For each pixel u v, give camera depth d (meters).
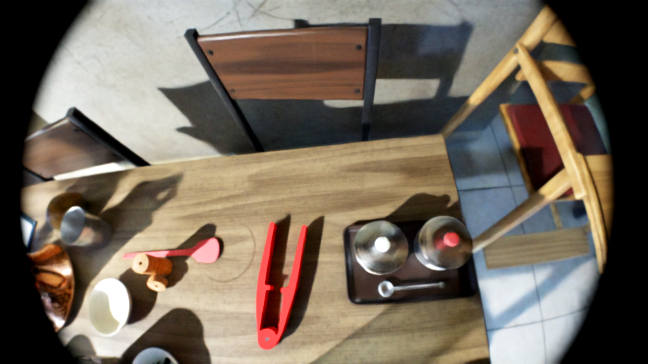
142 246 0.471
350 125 1.097
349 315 0.390
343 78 0.533
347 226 0.428
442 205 0.433
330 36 0.441
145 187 0.517
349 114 1.027
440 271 0.393
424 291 0.385
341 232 0.437
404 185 0.453
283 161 0.499
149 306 0.428
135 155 0.612
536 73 0.475
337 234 0.437
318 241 0.436
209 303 0.420
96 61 0.691
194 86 0.842
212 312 0.414
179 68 0.764
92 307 0.415
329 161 0.487
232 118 1.018
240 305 0.413
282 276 0.423
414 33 0.688
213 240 0.454
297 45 0.467
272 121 1.049
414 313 0.380
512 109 0.663
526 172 0.614
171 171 0.522
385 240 0.341
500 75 0.611
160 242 0.469
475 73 0.827
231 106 0.655
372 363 0.362
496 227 0.682
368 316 0.386
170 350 0.398
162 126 1.034
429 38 0.703
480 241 0.762
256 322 0.401
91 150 0.552
